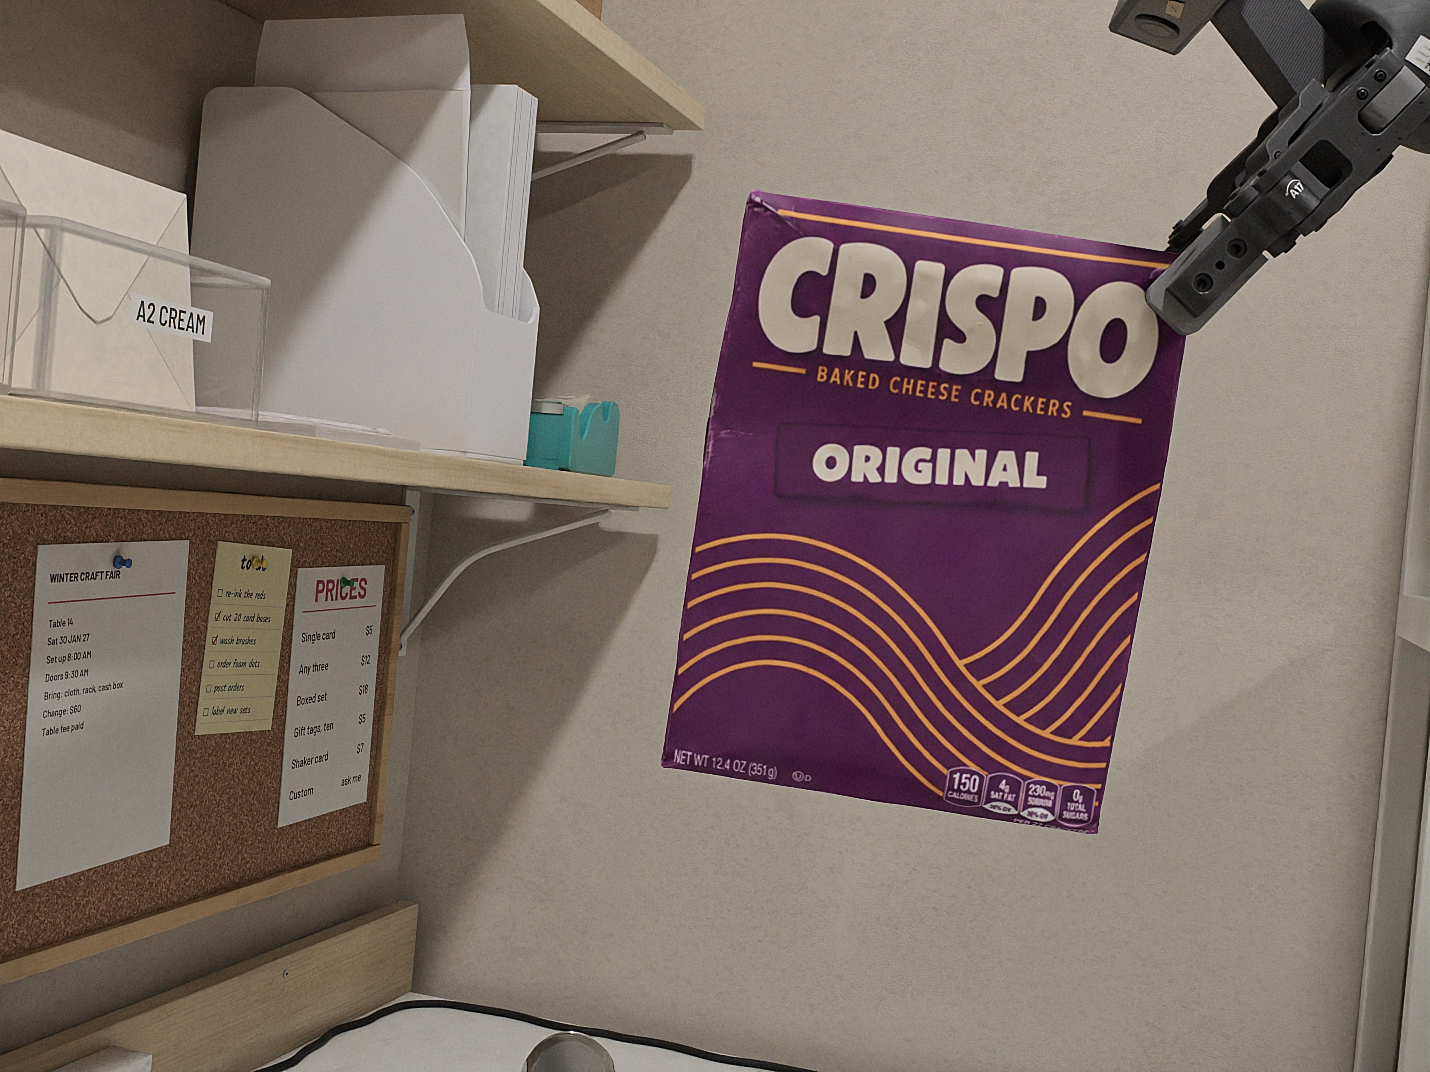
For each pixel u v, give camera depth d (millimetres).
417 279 1003
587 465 1260
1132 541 584
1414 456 1146
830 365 589
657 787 1351
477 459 996
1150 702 1232
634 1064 1262
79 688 995
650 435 1358
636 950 1354
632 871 1356
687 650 602
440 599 1414
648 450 1358
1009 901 1261
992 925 1265
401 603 1351
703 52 1350
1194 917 1219
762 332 589
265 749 1192
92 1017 1052
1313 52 587
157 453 707
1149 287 567
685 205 1352
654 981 1348
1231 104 1222
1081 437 583
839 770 595
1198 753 1221
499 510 1399
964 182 1282
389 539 1334
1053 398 582
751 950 1323
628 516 1363
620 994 1357
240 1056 1158
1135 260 571
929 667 589
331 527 1249
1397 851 1141
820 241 581
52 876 988
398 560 1343
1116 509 584
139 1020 1046
